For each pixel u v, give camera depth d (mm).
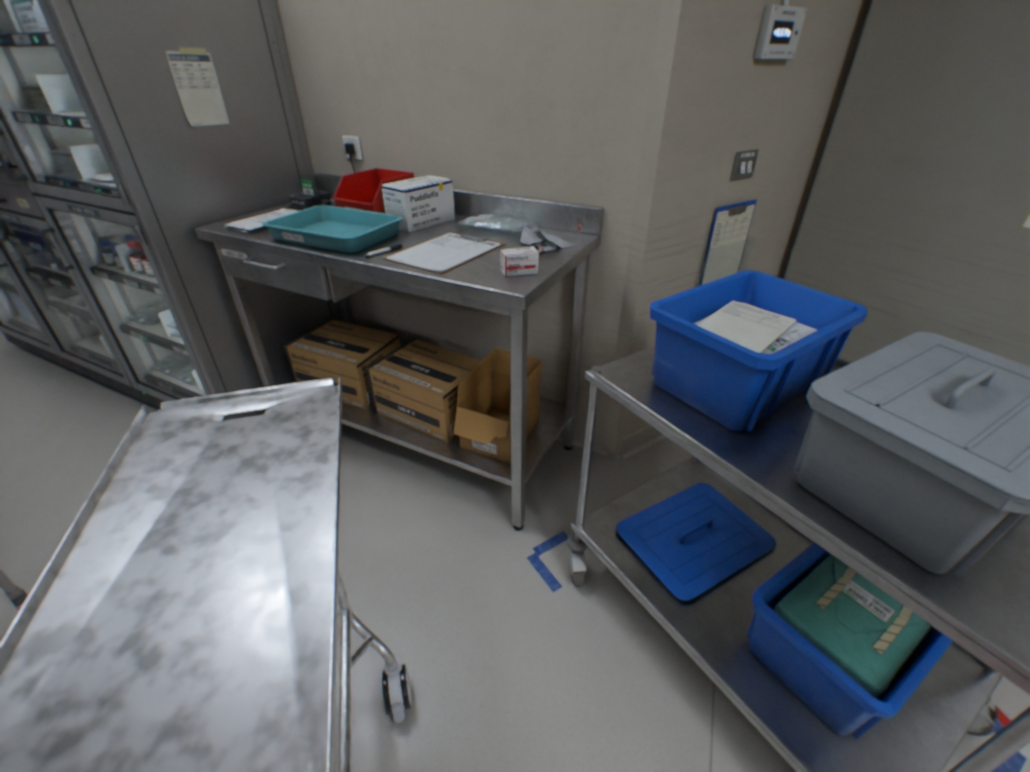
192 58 1587
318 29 1772
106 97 1417
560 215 1683
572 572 1558
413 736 1241
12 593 1432
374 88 1787
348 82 1823
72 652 525
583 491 1420
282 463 772
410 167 1884
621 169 1539
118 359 2225
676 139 1450
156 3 1467
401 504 1889
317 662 517
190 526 667
